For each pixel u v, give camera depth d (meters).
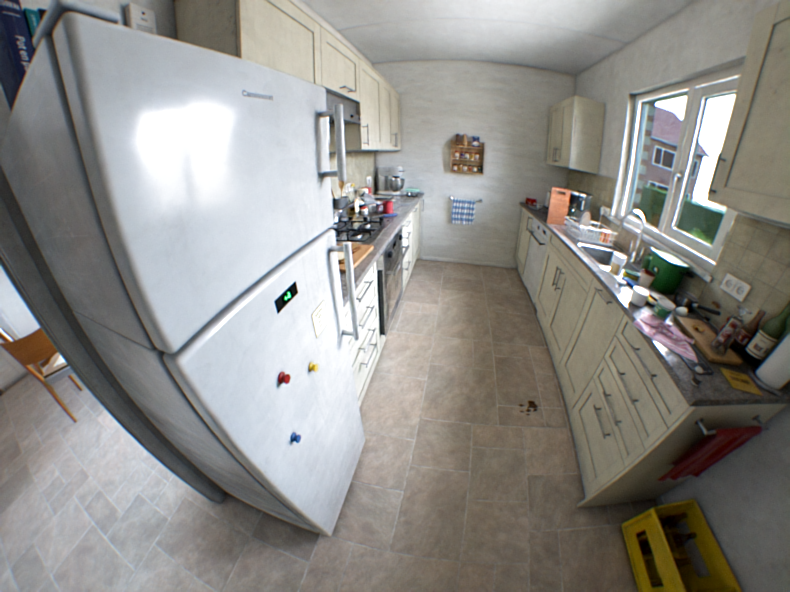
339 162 0.608
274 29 0.603
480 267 3.395
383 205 2.096
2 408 1.004
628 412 0.780
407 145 2.870
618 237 1.630
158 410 0.494
